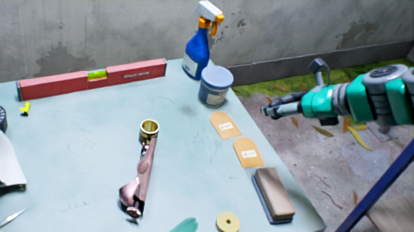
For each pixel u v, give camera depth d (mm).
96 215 849
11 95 1048
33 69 1791
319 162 2095
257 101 2354
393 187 2053
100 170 929
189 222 827
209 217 887
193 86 1180
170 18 1880
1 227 801
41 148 947
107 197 883
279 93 2435
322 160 2108
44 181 887
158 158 978
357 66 2755
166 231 848
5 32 1615
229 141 1051
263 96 2393
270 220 893
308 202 955
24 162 913
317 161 2098
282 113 813
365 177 2071
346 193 1981
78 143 973
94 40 1806
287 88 2479
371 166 2131
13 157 902
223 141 1048
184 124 1069
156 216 869
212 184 949
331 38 2449
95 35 1789
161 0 1792
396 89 634
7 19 1580
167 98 1128
